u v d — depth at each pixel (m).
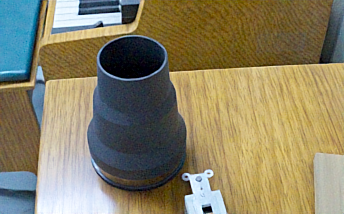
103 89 0.453
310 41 0.998
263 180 0.523
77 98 0.606
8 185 1.705
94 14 1.049
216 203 0.474
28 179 1.725
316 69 0.645
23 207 1.644
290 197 0.508
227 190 0.515
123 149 0.480
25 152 1.557
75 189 0.514
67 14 1.050
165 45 0.972
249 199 0.507
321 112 0.592
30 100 1.415
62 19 1.038
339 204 0.483
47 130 0.570
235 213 0.496
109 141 0.481
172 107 0.476
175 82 0.626
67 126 0.575
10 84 1.342
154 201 0.506
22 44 1.409
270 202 0.504
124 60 0.495
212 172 0.499
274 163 0.539
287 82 0.627
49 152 0.548
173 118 0.485
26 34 1.441
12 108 1.419
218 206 0.471
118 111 0.457
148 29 0.942
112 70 0.496
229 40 0.978
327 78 0.633
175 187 0.518
